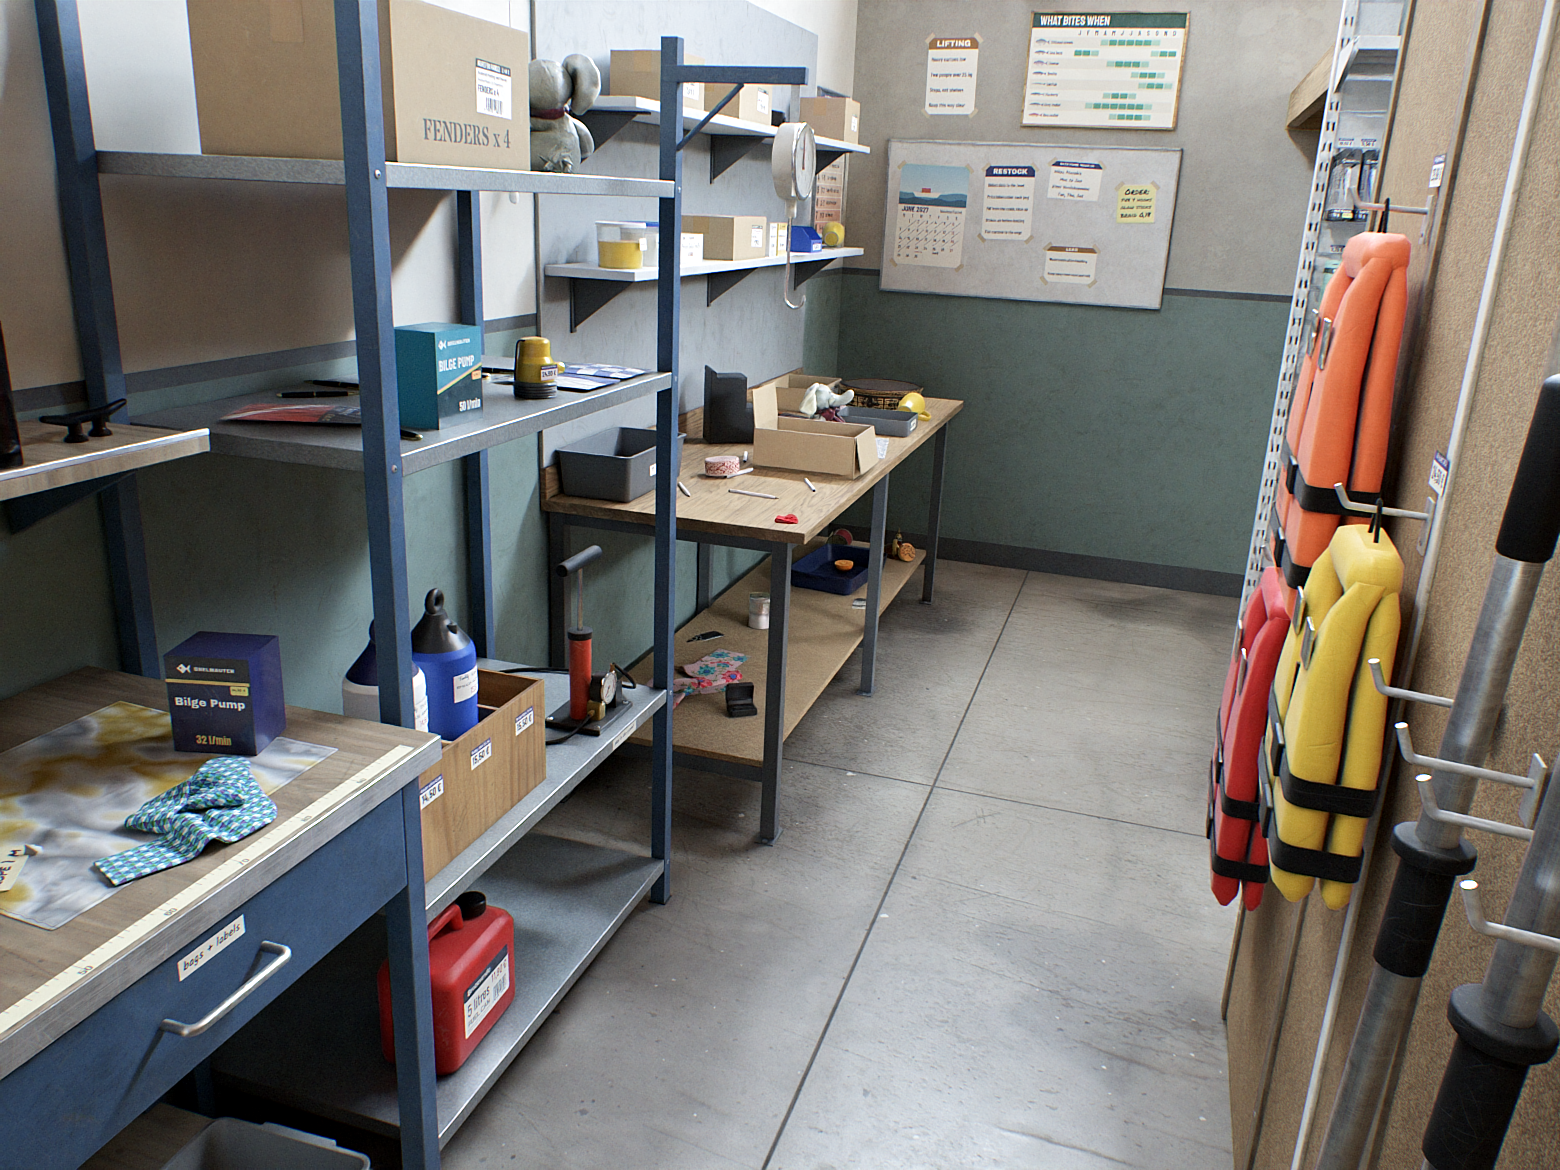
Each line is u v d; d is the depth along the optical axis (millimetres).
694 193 3642
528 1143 2088
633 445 3322
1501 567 884
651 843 2770
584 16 2861
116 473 1517
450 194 2461
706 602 4154
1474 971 961
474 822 1985
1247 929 2341
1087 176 4976
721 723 3261
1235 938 2444
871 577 3939
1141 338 5097
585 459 2984
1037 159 5018
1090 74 4866
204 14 1536
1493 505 1091
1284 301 4887
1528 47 1192
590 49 2910
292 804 1390
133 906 1184
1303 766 1268
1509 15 1287
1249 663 1970
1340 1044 1399
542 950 2421
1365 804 1253
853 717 3870
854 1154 2098
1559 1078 767
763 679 3572
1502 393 1112
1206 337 5017
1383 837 1332
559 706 2527
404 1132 1735
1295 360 3276
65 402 1661
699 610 4172
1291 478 1597
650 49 2911
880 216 5291
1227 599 5246
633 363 3388
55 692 1655
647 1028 2389
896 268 5325
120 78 1675
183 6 1761
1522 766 917
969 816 3277
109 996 1102
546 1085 2225
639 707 2540
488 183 1700
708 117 2263
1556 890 708
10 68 1519
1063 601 5116
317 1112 2007
